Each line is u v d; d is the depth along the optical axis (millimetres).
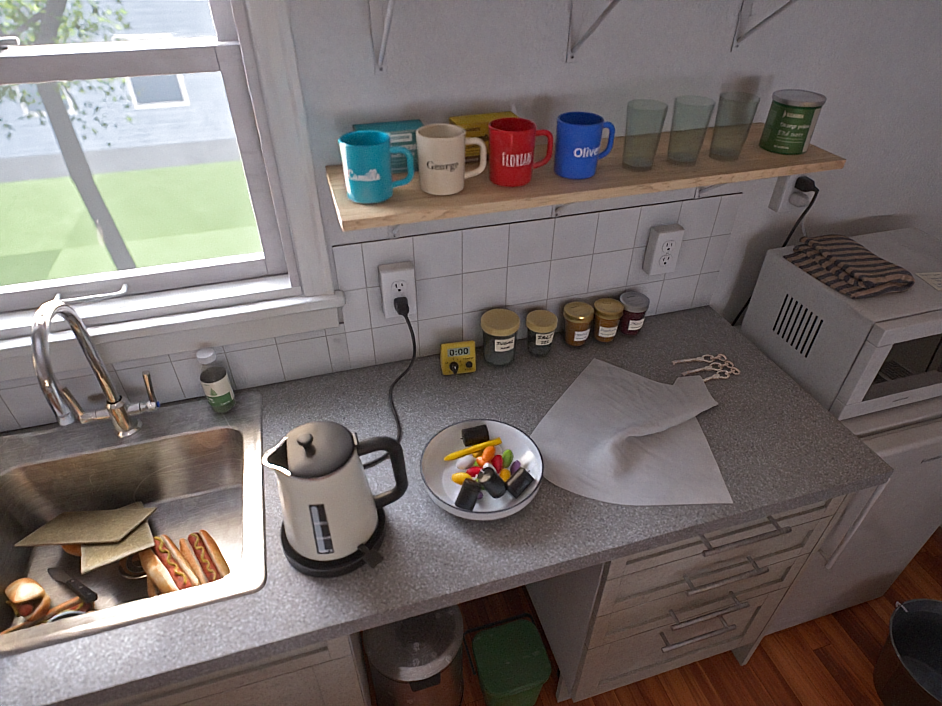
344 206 956
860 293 1259
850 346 1264
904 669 1525
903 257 1414
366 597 942
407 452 1188
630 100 1202
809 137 1137
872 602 1897
